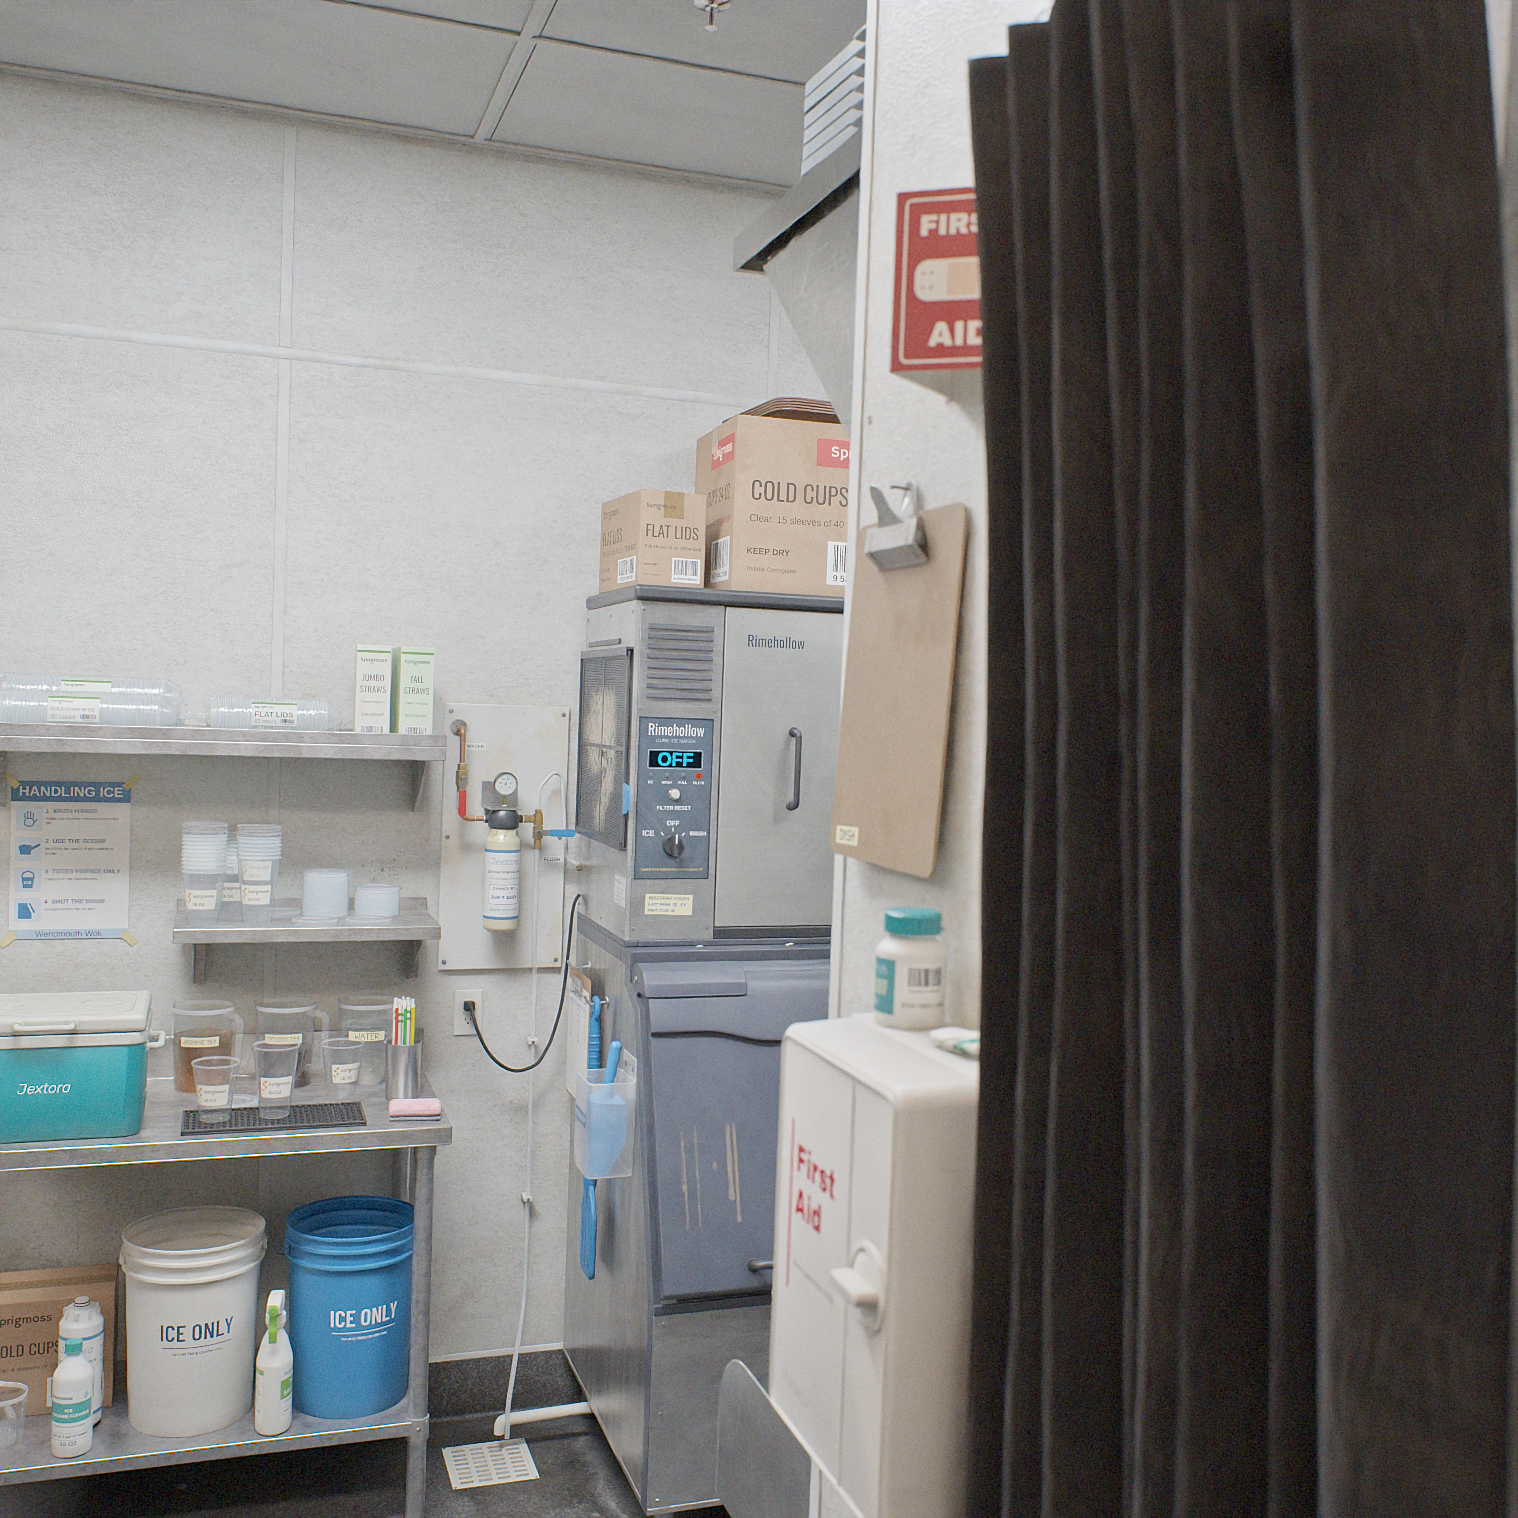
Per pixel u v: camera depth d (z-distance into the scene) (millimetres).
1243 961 746
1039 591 903
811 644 3501
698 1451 3142
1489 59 646
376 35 3110
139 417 3473
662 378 3874
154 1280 3132
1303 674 700
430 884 3740
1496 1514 626
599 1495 3471
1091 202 843
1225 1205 749
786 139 3595
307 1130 3162
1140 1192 841
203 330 3509
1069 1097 883
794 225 1704
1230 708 747
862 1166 1091
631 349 3844
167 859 3537
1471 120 646
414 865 3725
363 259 3619
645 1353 3146
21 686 3247
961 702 1249
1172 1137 808
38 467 3409
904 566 1339
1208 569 743
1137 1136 839
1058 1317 889
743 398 3946
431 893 3742
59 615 3437
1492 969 635
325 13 3018
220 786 3568
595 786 3640
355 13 3013
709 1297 3138
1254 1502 763
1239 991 746
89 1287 3302
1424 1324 646
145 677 3503
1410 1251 649
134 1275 3153
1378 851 656
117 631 3479
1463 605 643
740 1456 1814
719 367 3923
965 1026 1229
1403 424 651
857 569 1440
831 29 3009
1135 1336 845
